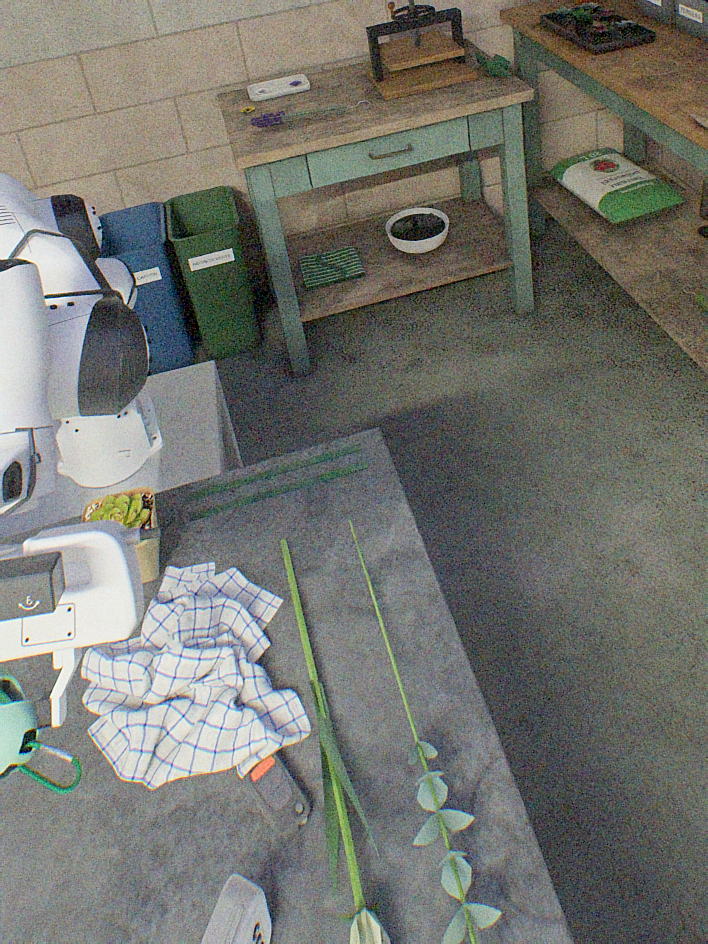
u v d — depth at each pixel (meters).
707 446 2.245
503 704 1.734
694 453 2.231
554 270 3.046
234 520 1.120
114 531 0.604
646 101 2.103
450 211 3.092
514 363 2.637
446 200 3.169
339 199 3.109
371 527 1.078
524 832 0.768
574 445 2.312
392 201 3.167
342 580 1.016
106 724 0.903
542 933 0.718
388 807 0.798
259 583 1.029
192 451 1.503
